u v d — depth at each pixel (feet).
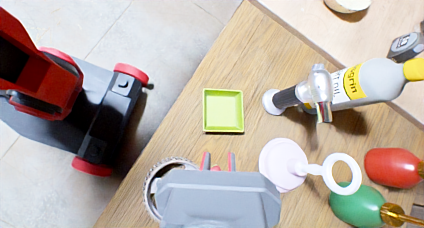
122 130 3.593
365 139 1.682
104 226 1.215
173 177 0.687
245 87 1.533
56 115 2.278
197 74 1.472
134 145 4.078
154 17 4.559
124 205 1.253
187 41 4.633
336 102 1.302
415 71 0.954
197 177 0.677
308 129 1.589
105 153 3.332
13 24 1.366
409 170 1.402
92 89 3.543
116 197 1.251
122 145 4.033
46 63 1.761
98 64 4.169
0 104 3.235
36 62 1.754
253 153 1.469
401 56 1.760
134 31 4.421
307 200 1.500
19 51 1.639
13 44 1.560
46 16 4.104
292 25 1.708
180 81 4.462
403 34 1.947
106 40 4.272
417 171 1.378
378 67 1.080
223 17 4.909
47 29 4.061
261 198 0.608
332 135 1.624
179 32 4.626
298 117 1.586
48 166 3.728
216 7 4.911
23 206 3.565
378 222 1.290
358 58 1.793
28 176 3.644
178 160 1.253
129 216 1.250
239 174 0.675
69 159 3.813
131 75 3.661
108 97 3.507
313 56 1.700
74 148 3.353
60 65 1.931
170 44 4.541
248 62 1.570
